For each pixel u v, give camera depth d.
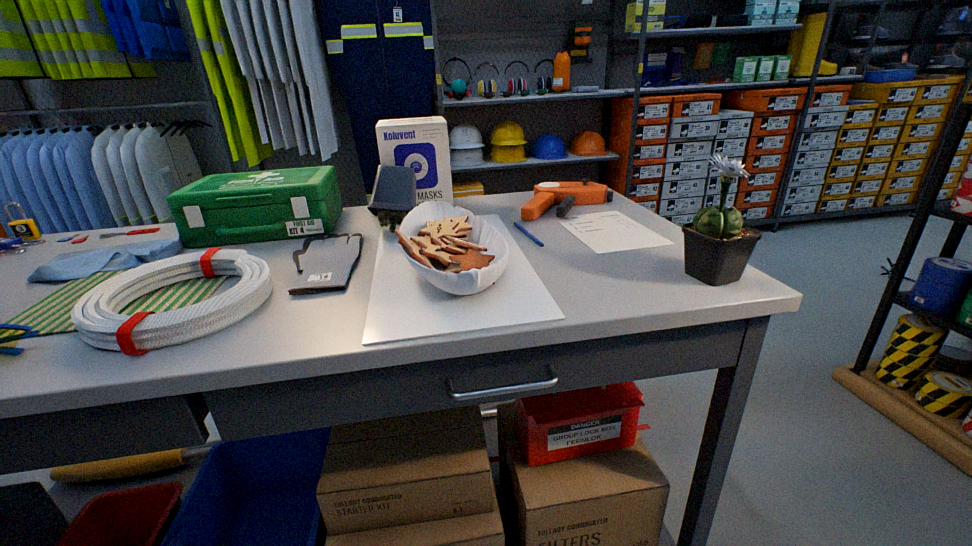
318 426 0.565
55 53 1.901
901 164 3.018
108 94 2.476
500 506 1.040
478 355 0.558
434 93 2.705
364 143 2.551
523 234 0.834
